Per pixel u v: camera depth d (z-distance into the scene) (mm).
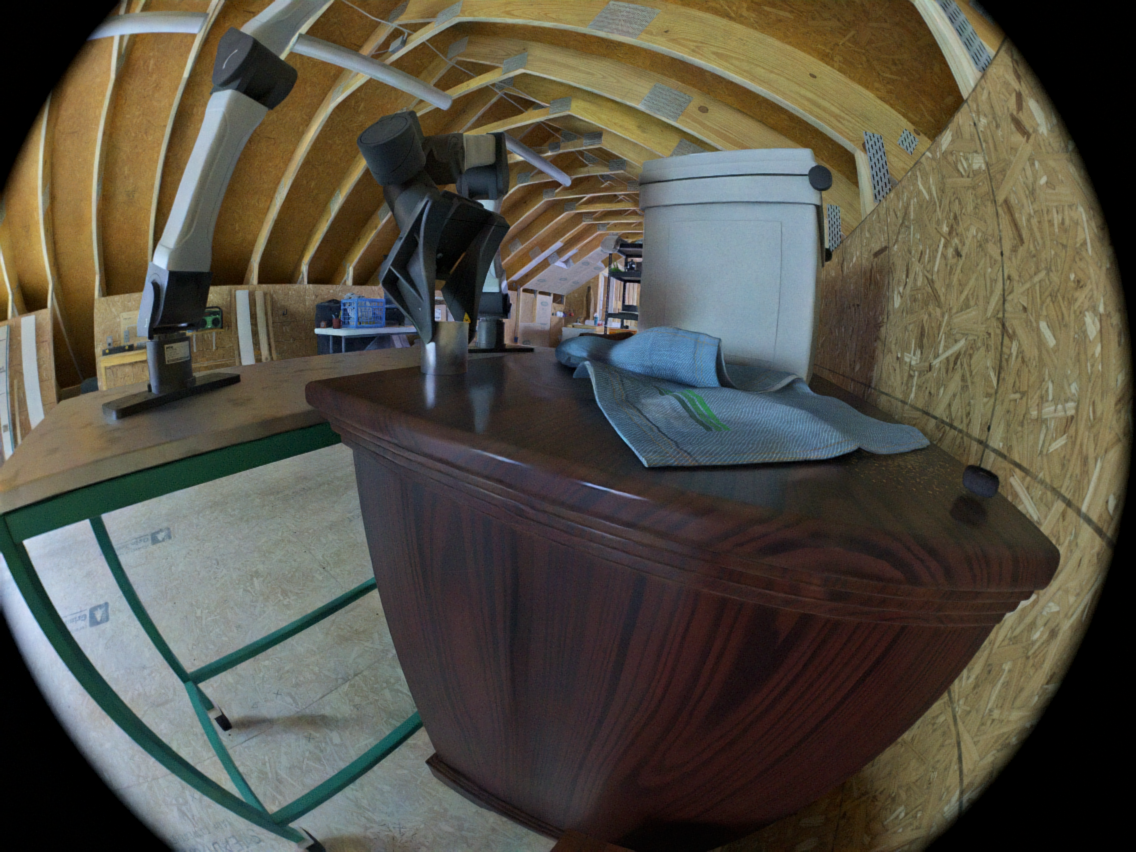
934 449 156
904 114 390
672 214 418
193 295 245
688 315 427
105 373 1248
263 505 1312
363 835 236
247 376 389
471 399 223
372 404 198
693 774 150
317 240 2956
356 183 2784
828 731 100
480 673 239
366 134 249
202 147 176
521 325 7033
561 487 133
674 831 170
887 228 441
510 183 3776
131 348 1474
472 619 224
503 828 329
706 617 136
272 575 916
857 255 646
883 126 454
